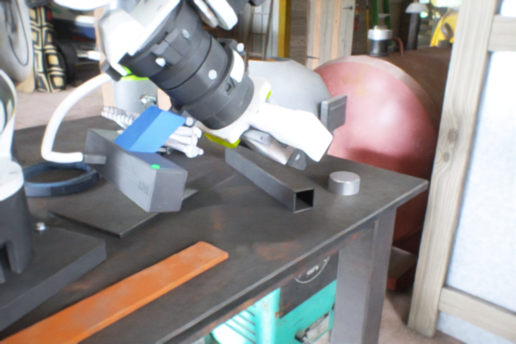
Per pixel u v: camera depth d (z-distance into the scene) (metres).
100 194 0.495
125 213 0.452
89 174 0.533
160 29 0.301
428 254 1.474
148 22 0.306
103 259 0.379
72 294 0.336
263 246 0.406
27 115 4.480
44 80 5.513
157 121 0.338
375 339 0.641
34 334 0.288
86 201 0.477
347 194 0.516
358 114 1.658
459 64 1.254
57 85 5.616
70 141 0.700
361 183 0.550
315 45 7.422
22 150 0.656
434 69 1.731
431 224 1.438
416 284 1.534
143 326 0.304
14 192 0.321
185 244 0.407
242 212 0.471
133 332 0.298
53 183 0.505
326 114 1.082
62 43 5.899
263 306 1.165
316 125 0.327
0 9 6.011
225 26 0.339
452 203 1.373
